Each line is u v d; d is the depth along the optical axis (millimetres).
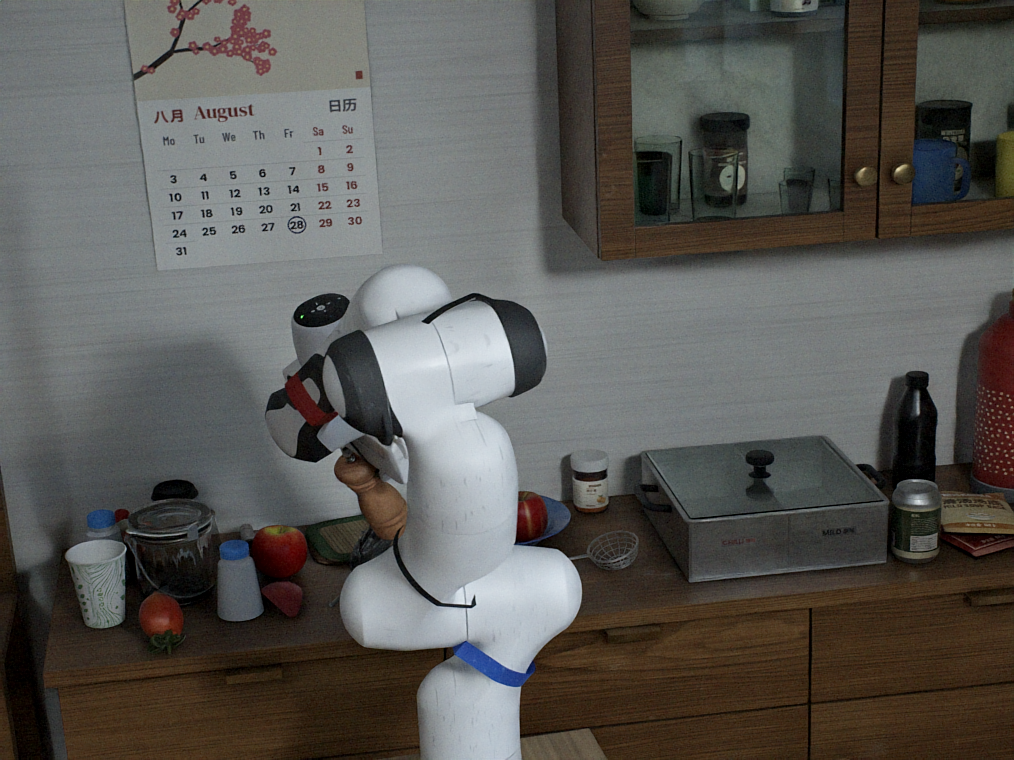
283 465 2821
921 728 2672
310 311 2212
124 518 2731
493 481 1803
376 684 2511
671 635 2555
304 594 2606
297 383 2062
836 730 2651
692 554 2577
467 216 2727
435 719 2032
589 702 2573
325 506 2856
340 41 2604
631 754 2613
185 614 2561
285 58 2600
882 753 2677
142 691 2461
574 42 2508
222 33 2575
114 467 2781
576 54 2503
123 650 2465
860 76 2449
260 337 2744
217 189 2651
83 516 2801
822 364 2901
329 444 2171
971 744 2695
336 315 2198
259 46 2589
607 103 2409
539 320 2802
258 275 2710
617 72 2396
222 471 2809
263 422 2792
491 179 2713
